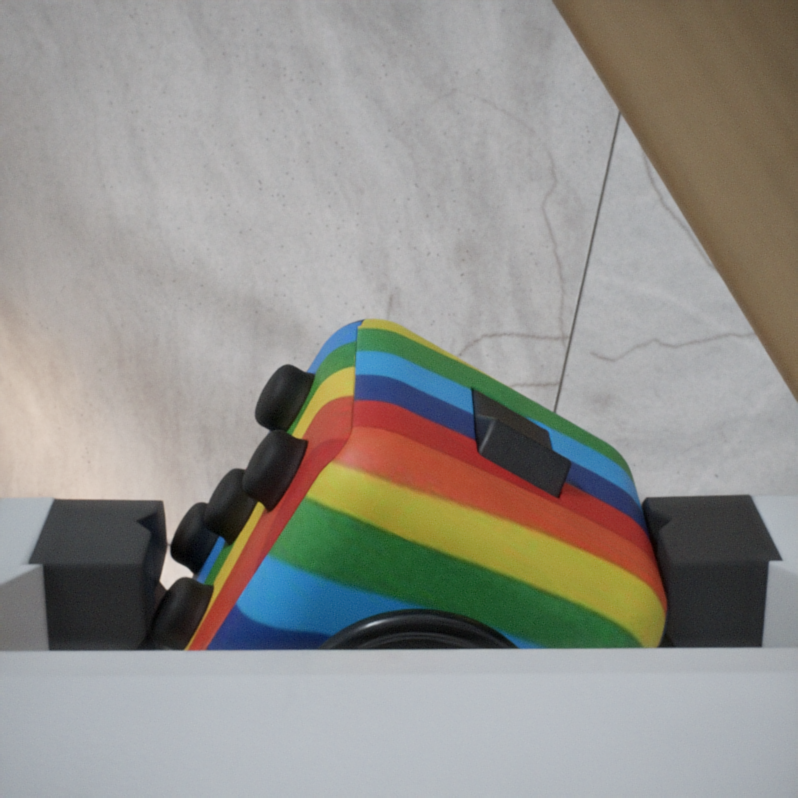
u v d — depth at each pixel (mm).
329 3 977
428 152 977
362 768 103
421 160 979
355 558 142
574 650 118
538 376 981
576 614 144
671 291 962
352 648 137
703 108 215
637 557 149
